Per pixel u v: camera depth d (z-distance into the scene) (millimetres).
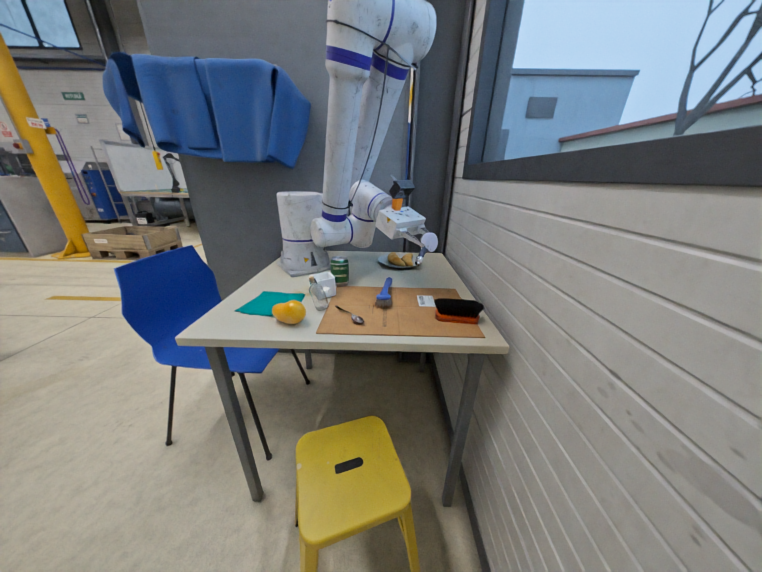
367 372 1567
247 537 848
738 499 235
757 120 7466
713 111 8341
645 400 319
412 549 607
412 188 797
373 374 1552
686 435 276
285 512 912
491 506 741
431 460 1088
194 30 1068
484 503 790
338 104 667
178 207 5662
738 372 236
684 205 282
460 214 1110
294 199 919
